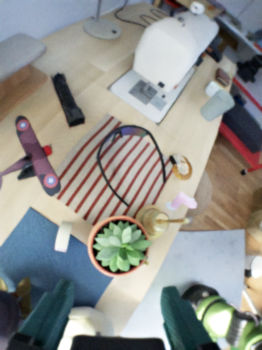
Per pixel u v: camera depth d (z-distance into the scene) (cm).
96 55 45.2
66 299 10.1
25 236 28.7
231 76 66.8
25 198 30.5
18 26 31.0
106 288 31.0
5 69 24.4
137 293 32.7
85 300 29.1
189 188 43.3
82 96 40.0
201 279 53.8
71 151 35.7
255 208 153.8
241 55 140.3
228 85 61.1
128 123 42.2
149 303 46.3
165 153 43.5
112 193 36.5
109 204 35.7
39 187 31.9
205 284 53.8
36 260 28.3
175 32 27.1
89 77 42.2
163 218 33.5
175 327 8.3
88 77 42.3
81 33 46.2
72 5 40.0
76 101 39.2
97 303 29.7
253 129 137.8
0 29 27.0
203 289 48.3
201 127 50.8
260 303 132.9
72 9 41.7
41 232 29.9
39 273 27.8
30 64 36.1
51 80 38.4
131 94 45.0
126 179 38.3
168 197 40.7
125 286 32.3
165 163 42.6
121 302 31.2
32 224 29.7
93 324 22.0
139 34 55.3
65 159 34.9
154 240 36.9
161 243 37.2
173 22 28.5
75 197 33.7
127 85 45.5
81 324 21.1
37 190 31.6
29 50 26.9
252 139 132.3
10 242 27.4
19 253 27.5
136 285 33.1
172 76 33.6
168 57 30.2
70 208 32.8
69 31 44.9
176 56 29.2
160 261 36.1
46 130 35.1
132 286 32.8
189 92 53.8
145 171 40.3
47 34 42.8
